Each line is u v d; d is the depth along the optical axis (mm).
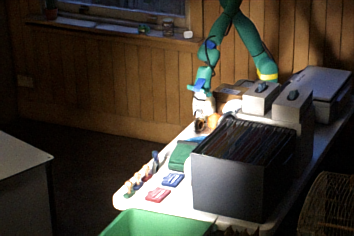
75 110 5784
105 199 4933
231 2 3851
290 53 5089
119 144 5614
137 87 5549
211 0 5115
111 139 5681
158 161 3689
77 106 5773
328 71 4497
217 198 3337
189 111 5494
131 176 5205
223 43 5209
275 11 5008
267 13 5030
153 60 5424
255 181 3239
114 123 5715
